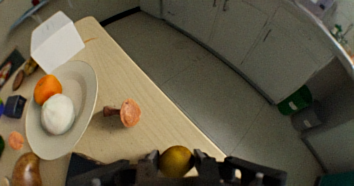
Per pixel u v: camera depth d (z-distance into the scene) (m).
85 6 1.058
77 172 0.100
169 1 1.170
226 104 1.035
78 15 1.071
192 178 0.069
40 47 0.135
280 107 1.023
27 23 0.544
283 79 0.793
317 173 0.709
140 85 0.196
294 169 0.763
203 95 1.058
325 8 0.336
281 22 0.563
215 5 0.847
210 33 1.102
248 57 0.953
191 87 1.085
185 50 1.307
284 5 0.473
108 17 1.444
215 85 1.119
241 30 0.845
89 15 1.197
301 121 0.861
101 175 0.061
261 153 0.845
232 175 0.089
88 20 0.302
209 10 0.930
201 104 1.016
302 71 0.623
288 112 0.956
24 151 0.103
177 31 1.479
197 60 1.249
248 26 0.776
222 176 0.091
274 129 0.953
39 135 0.121
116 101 0.179
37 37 0.147
